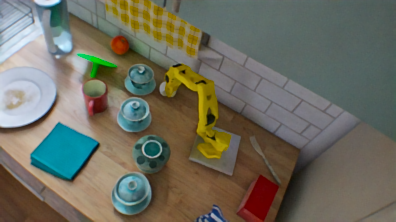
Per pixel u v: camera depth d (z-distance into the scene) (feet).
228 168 3.103
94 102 3.024
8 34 3.620
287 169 3.327
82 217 3.299
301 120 3.181
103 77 3.530
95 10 3.735
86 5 3.758
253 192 2.800
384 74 1.239
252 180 3.147
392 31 1.092
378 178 1.855
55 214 5.172
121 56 3.795
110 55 3.763
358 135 2.610
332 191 2.469
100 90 3.241
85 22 4.020
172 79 3.174
